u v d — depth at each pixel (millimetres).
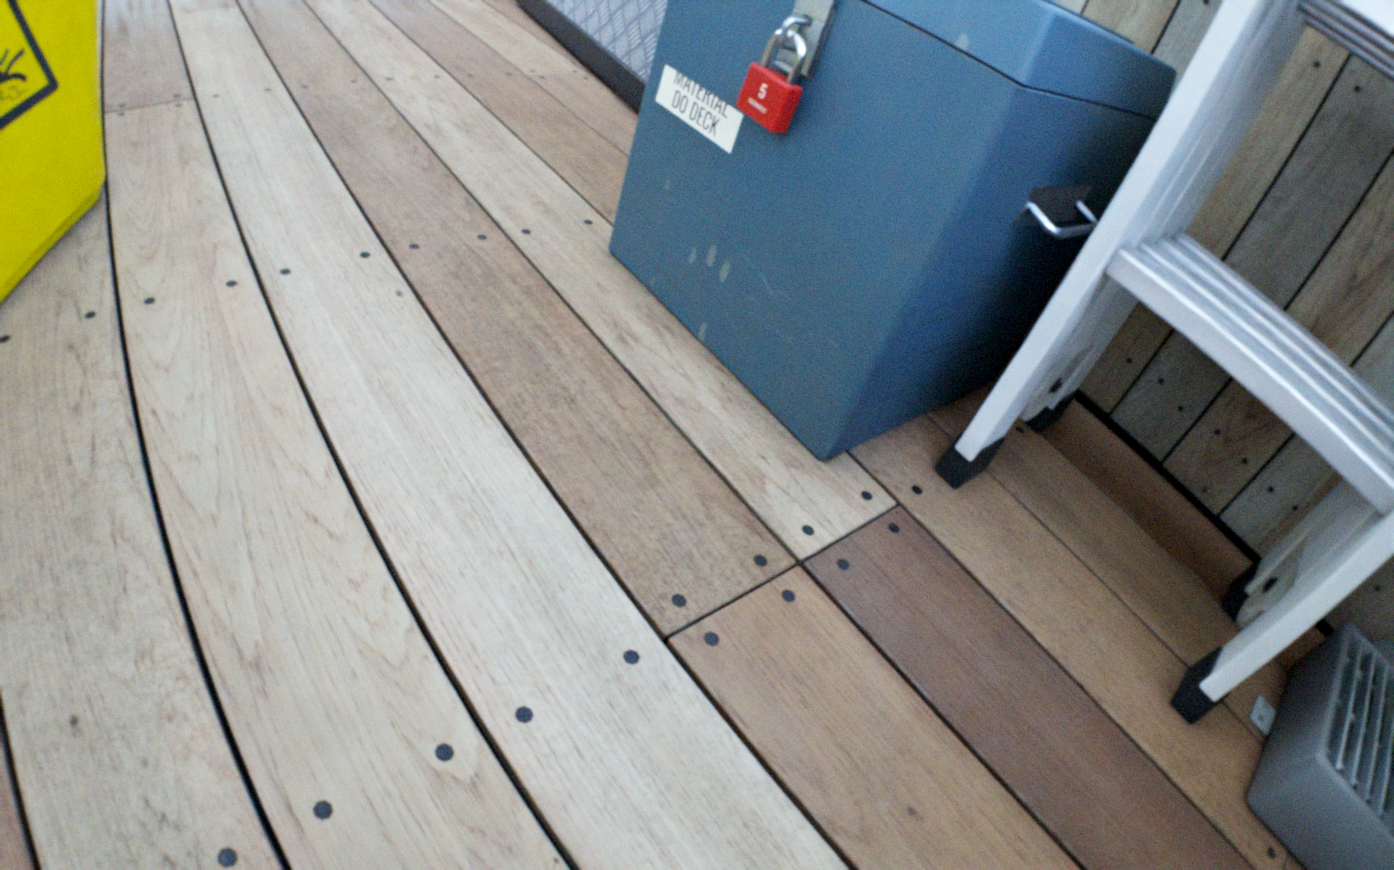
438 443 561
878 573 603
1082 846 459
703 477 624
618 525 559
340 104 940
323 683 396
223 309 587
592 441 615
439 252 745
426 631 456
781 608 548
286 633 409
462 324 672
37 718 304
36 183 502
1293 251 683
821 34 534
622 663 475
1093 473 818
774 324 675
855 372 619
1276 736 562
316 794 348
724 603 538
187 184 703
